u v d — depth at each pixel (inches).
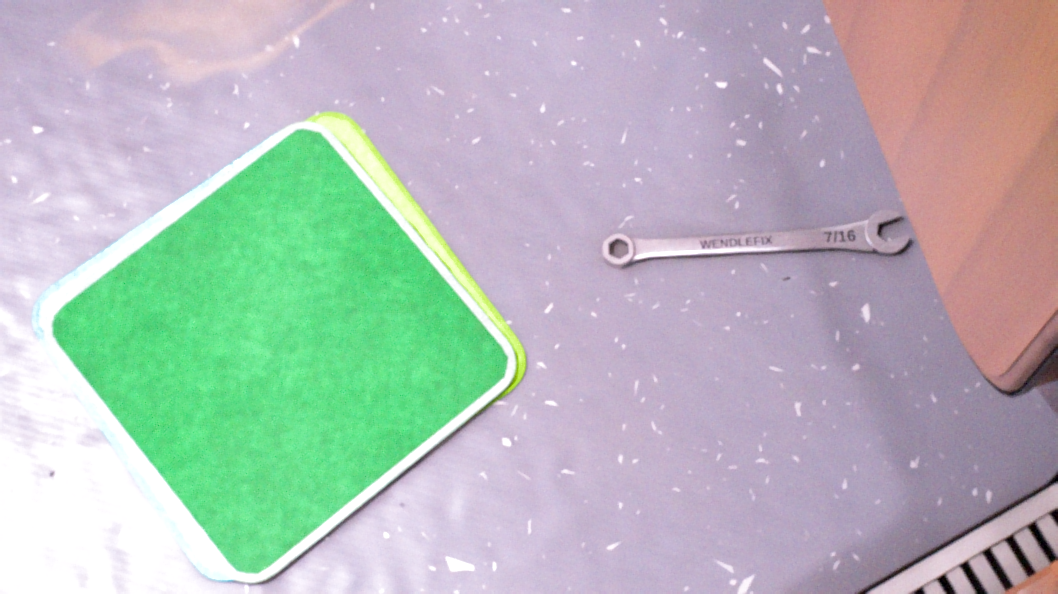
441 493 44.67
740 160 46.88
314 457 44.69
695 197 46.62
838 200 46.60
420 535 44.41
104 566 44.22
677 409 45.21
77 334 45.50
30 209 46.56
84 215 46.52
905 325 45.75
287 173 46.58
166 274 45.89
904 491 44.67
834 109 47.23
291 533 44.21
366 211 46.31
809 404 45.23
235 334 45.49
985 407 45.21
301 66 47.56
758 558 44.26
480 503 44.61
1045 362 32.76
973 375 45.42
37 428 45.10
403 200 46.56
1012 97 29.92
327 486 44.51
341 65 47.56
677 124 47.13
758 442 44.99
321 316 45.61
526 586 44.09
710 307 45.88
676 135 47.06
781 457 44.89
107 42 47.70
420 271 45.91
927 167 35.06
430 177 46.77
